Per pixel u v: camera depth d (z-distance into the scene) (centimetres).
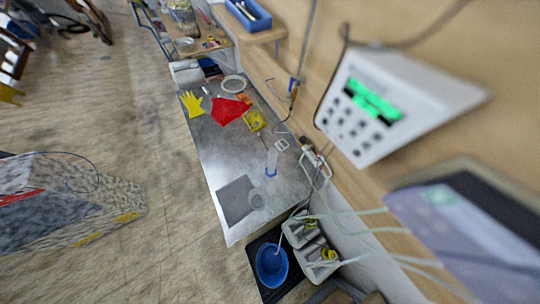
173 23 141.7
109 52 299.0
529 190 28.1
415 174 39.6
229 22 62.9
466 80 28.0
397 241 56.0
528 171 27.5
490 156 29.5
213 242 142.0
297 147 94.9
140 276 131.3
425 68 30.0
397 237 55.1
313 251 108.9
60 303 126.5
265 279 111.9
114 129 207.8
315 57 53.4
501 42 24.6
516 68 24.5
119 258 137.5
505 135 27.4
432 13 28.4
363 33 37.9
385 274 73.9
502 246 27.6
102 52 297.8
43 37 294.9
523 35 23.5
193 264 134.3
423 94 26.5
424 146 36.4
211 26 136.8
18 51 279.1
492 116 27.5
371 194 56.6
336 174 70.5
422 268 52.3
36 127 207.1
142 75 268.7
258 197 76.8
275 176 84.6
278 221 151.3
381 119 33.4
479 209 27.7
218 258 136.2
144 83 258.1
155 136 203.0
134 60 290.1
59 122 211.9
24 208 102.9
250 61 108.2
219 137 98.1
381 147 36.1
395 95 29.5
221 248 139.7
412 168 40.6
